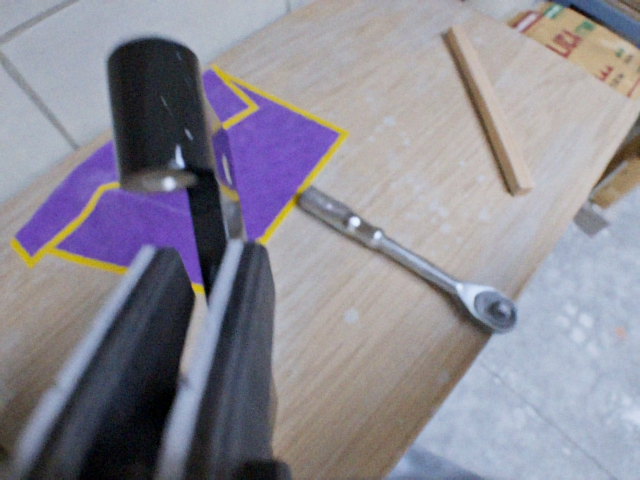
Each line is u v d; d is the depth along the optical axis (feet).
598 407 3.635
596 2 5.747
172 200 1.409
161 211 1.333
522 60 1.813
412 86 1.704
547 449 3.469
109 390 0.193
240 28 1.849
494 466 3.410
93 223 1.362
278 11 1.960
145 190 0.329
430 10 1.972
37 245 1.310
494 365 3.827
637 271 4.308
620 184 3.846
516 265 1.325
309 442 1.072
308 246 1.344
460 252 1.344
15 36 1.140
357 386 1.143
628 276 4.278
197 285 1.266
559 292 4.183
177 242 1.330
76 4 1.218
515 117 1.637
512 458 3.439
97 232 1.346
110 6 1.311
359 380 1.150
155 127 0.280
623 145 4.296
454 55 1.809
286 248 1.340
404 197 1.440
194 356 0.203
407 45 1.832
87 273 1.285
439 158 1.525
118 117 0.286
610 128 1.631
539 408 3.639
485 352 3.885
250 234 1.352
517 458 3.438
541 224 1.400
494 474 3.379
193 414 0.173
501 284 1.293
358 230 1.297
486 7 4.214
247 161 1.492
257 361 0.235
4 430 1.054
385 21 1.916
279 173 1.469
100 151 1.472
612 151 1.570
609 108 1.688
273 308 0.316
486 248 1.352
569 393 3.700
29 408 1.086
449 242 1.360
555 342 3.933
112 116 0.292
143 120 0.280
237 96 1.637
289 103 1.642
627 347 3.906
